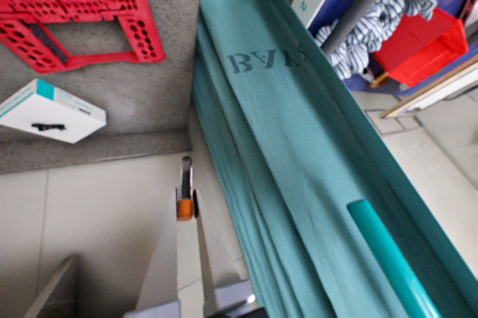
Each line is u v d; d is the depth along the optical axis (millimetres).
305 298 195
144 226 389
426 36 412
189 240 410
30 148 365
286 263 206
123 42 264
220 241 126
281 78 267
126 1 221
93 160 400
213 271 104
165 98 394
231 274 107
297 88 264
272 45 290
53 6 187
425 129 1530
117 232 365
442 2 475
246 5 317
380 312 152
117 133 448
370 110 876
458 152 1382
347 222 185
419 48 424
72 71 277
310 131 234
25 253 303
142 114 416
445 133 1427
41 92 265
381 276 167
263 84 257
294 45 307
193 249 404
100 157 409
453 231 893
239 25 292
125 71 306
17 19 187
